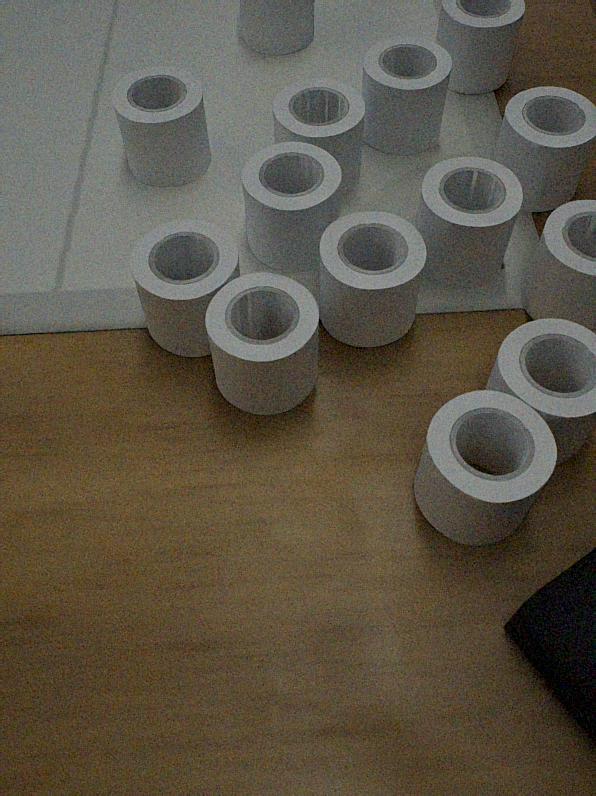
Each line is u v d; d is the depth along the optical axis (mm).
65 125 527
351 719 318
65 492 376
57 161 507
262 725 317
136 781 306
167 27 589
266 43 562
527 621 312
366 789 304
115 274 452
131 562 356
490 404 342
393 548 358
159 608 344
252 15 549
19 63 566
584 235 416
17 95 546
